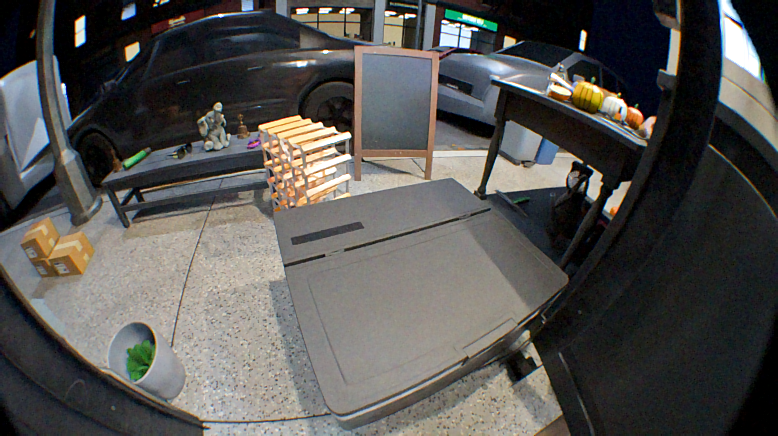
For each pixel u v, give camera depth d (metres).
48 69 0.466
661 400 0.209
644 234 0.310
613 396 0.376
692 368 0.156
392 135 1.633
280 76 1.894
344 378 0.404
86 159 1.541
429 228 0.783
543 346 0.594
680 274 0.266
